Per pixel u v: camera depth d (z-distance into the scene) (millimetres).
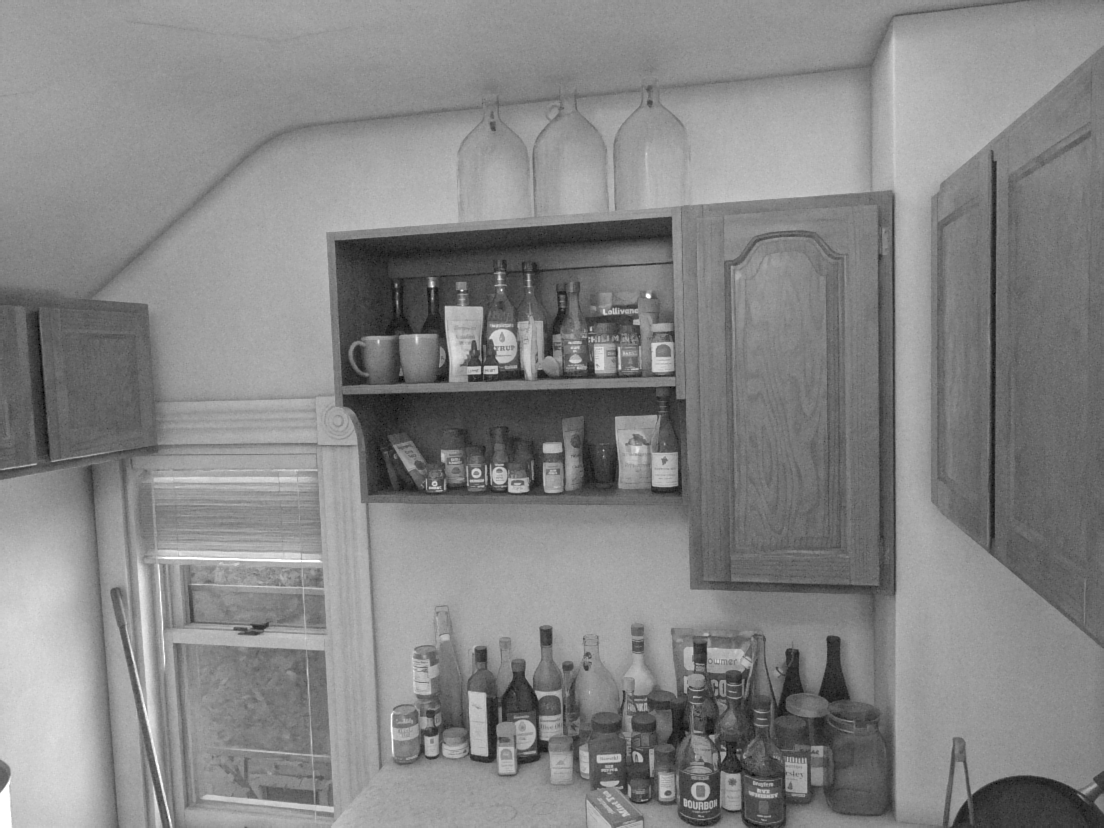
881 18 1552
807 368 1589
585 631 2068
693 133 1916
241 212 2190
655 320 1813
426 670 1996
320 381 2177
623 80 1854
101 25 1458
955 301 1385
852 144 1842
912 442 1591
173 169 2025
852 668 1931
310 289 2163
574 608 2070
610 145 1961
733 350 1623
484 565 2115
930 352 1571
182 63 1654
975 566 1583
